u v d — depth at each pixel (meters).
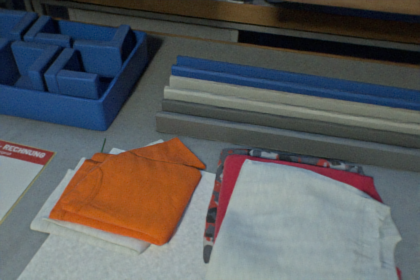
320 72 0.769
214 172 0.587
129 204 0.507
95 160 0.581
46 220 0.513
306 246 0.465
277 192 0.510
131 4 0.904
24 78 0.700
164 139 0.634
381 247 0.501
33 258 0.484
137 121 0.662
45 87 0.641
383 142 0.608
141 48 0.730
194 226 0.519
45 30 0.721
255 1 0.857
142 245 0.487
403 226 0.529
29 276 0.468
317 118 0.636
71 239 0.503
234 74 0.696
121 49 0.679
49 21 0.733
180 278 0.469
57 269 0.475
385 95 0.684
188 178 0.551
